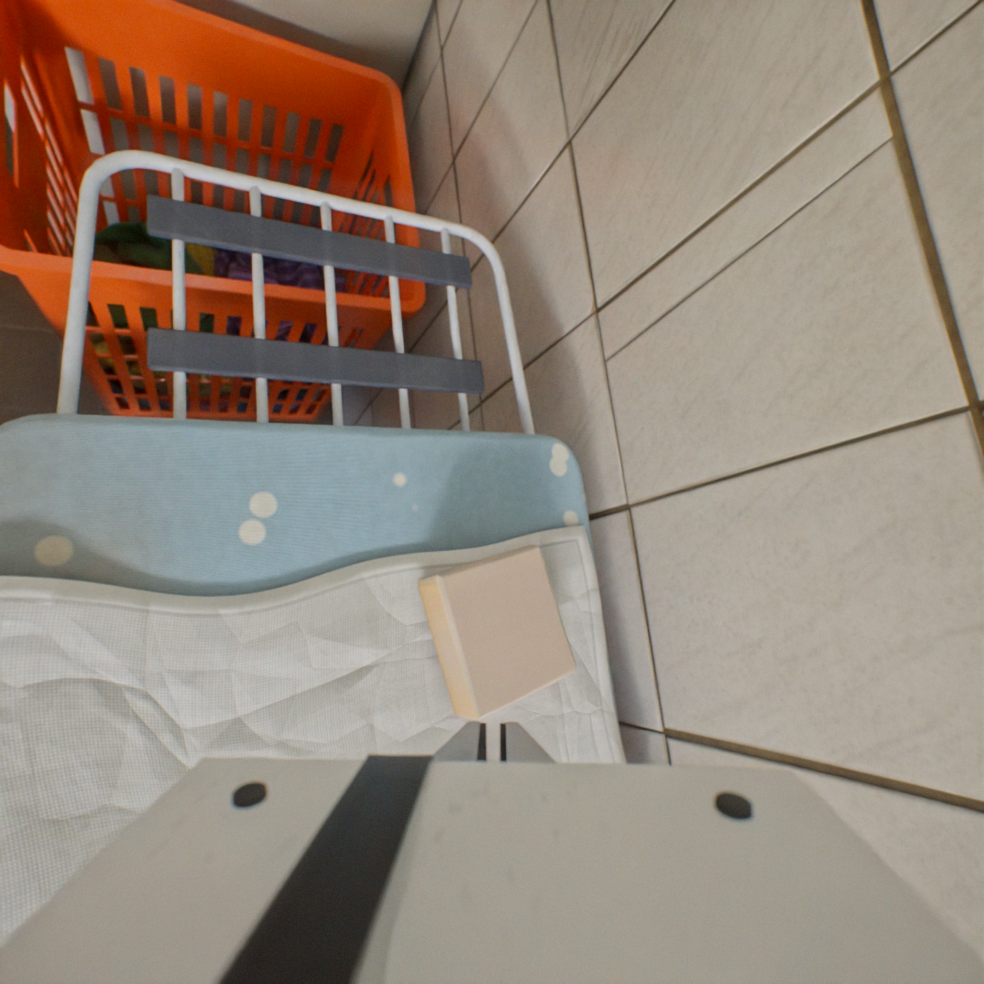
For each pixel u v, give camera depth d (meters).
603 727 0.347
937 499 0.237
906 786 0.251
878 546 0.257
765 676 0.309
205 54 0.669
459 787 0.105
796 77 0.292
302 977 0.056
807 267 0.286
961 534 0.230
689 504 0.356
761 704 0.311
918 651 0.244
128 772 0.241
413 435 0.338
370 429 0.328
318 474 0.307
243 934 0.072
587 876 0.081
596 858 0.085
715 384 0.336
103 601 0.249
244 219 0.330
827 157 0.278
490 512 0.348
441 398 0.716
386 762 0.112
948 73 0.236
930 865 0.243
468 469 0.348
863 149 0.263
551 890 0.079
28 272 0.516
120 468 0.266
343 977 0.056
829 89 0.277
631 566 0.404
